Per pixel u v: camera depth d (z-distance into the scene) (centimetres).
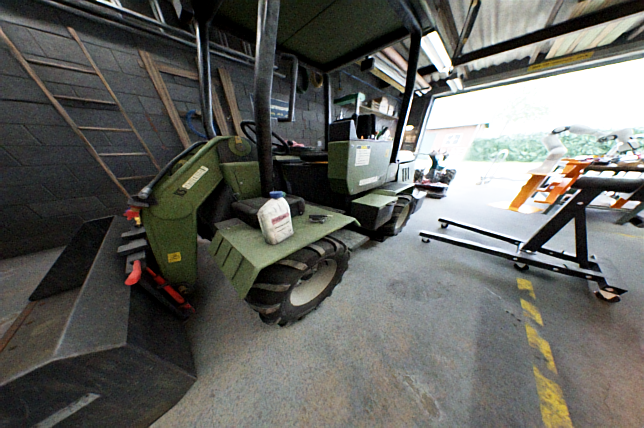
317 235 61.3
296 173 152.8
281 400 57.2
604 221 185.4
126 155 152.7
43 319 85.2
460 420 52.0
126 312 45.8
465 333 76.5
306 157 141.2
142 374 43.6
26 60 113.9
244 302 95.6
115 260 64.3
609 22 215.6
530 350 69.5
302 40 109.8
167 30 156.1
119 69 146.4
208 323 84.2
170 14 153.7
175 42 162.2
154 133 176.4
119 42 141.2
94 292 47.1
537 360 66.2
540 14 239.3
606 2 204.0
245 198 80.5
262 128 60.3
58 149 141.0
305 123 303.4
